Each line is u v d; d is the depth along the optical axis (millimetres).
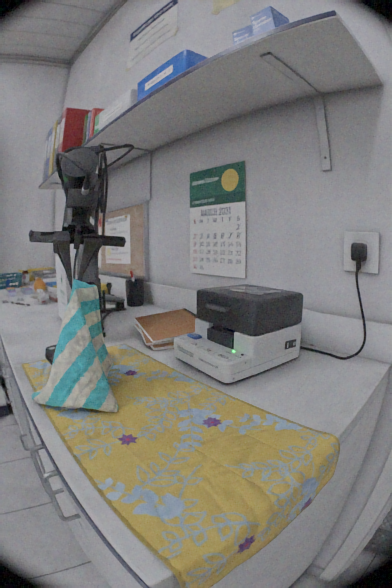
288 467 266
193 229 949
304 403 406
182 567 149
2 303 1151
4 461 1223
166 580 139
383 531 632
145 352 641
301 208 661
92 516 199
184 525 197
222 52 443
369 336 545
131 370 539
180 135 927
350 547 533
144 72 1093
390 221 499
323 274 639
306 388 453
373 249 529
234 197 807
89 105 1584
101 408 378
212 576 162
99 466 272
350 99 503
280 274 730
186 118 778
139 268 1209
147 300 1175
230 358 482
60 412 374
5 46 1402
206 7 754
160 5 956
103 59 1432
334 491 402
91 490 233
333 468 300
